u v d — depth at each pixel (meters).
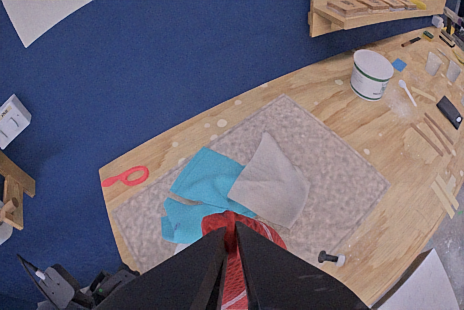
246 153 0.540
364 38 0.707
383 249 0.374
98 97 0.441
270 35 0.538
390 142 0.500
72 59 0.345
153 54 0.439
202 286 0.051
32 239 0.617
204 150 0.558
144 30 0.387
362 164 0.479
